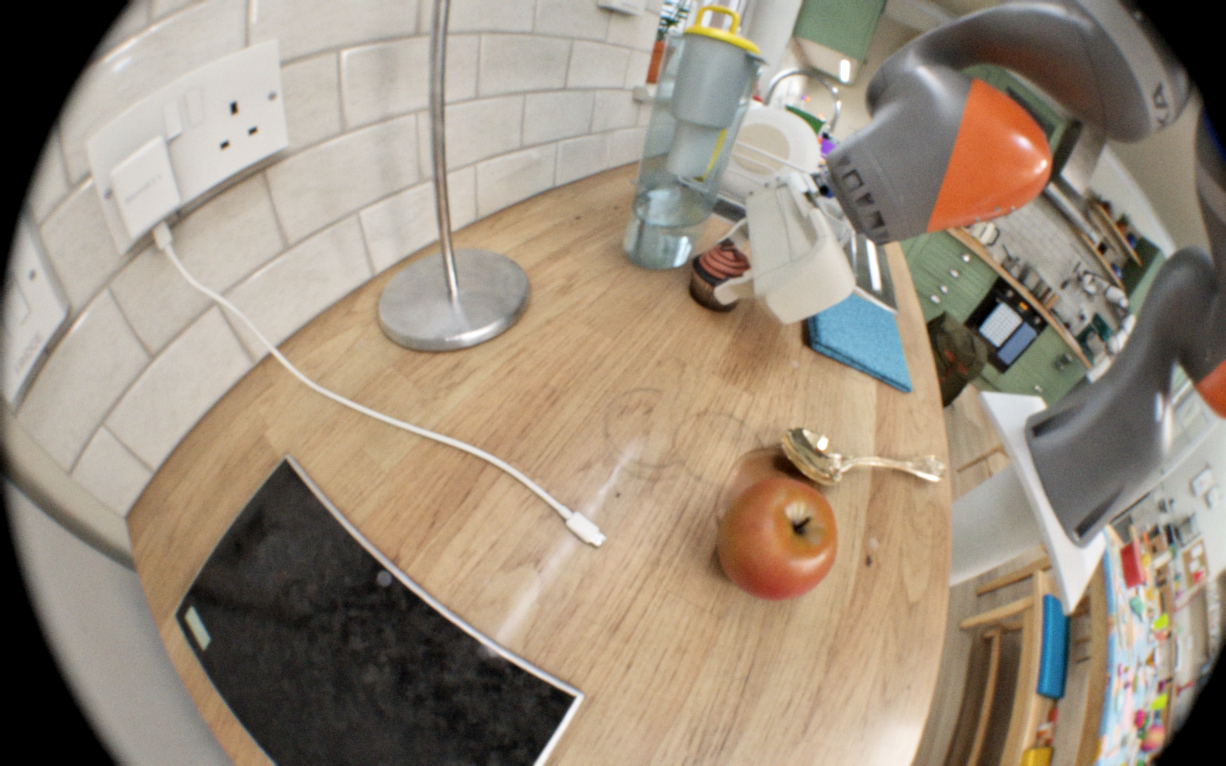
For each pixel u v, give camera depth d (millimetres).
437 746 105
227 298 162
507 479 216
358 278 287
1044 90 85
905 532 240
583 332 309
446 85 240
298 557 141
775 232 288
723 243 335
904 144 181
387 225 286
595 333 311
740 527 167
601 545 202
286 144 136
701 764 127
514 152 382
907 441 307
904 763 116
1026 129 111
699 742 136
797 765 126
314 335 249
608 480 230
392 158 246
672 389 288
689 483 239
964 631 968
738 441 268
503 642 156
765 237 294
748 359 329
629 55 422
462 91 260
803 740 137
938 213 198
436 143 193
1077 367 1443
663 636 174
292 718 81
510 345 284
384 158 238
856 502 252
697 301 366
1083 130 674
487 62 256
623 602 183
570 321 314
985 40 93
